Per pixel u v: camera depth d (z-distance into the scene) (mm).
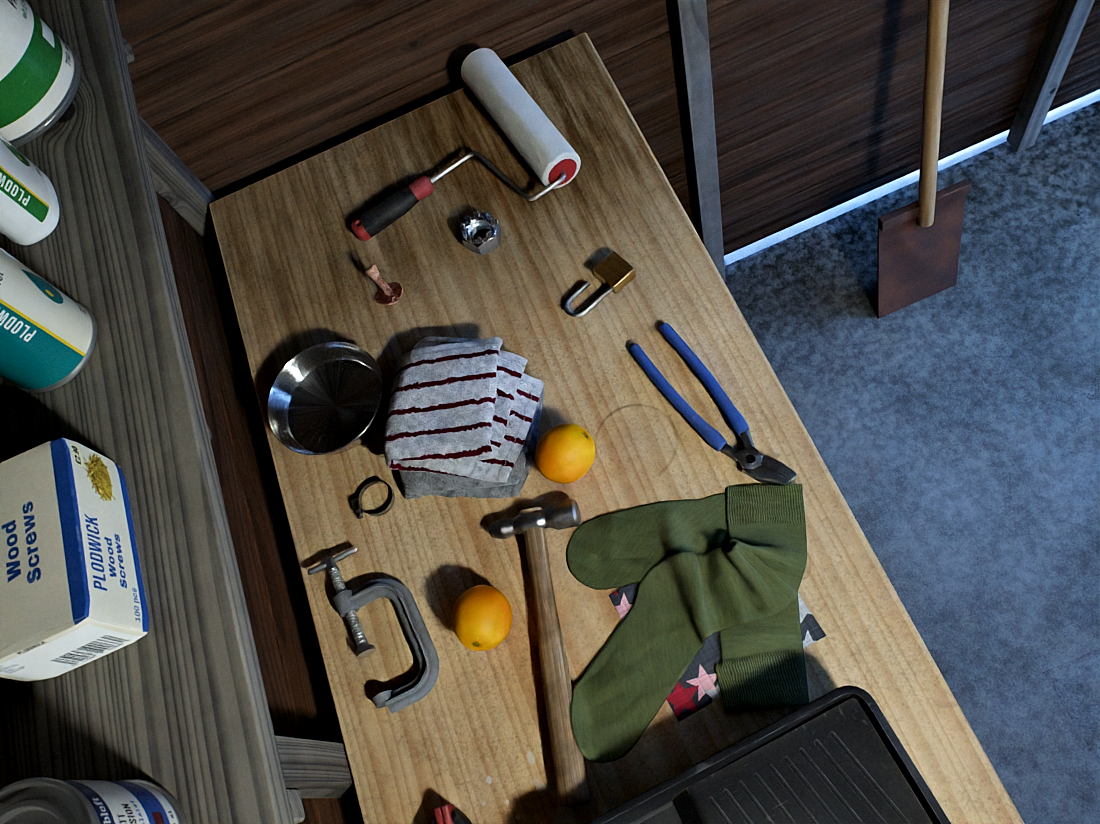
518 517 1009
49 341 551
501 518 1037
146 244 609
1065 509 1728
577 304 1123
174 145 1268
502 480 1012
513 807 917
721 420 1028
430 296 1173
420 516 1059
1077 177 1982
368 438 1112
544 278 1148
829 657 909
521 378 1071
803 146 1801
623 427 1049
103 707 488
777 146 1770
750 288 2042
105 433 557
